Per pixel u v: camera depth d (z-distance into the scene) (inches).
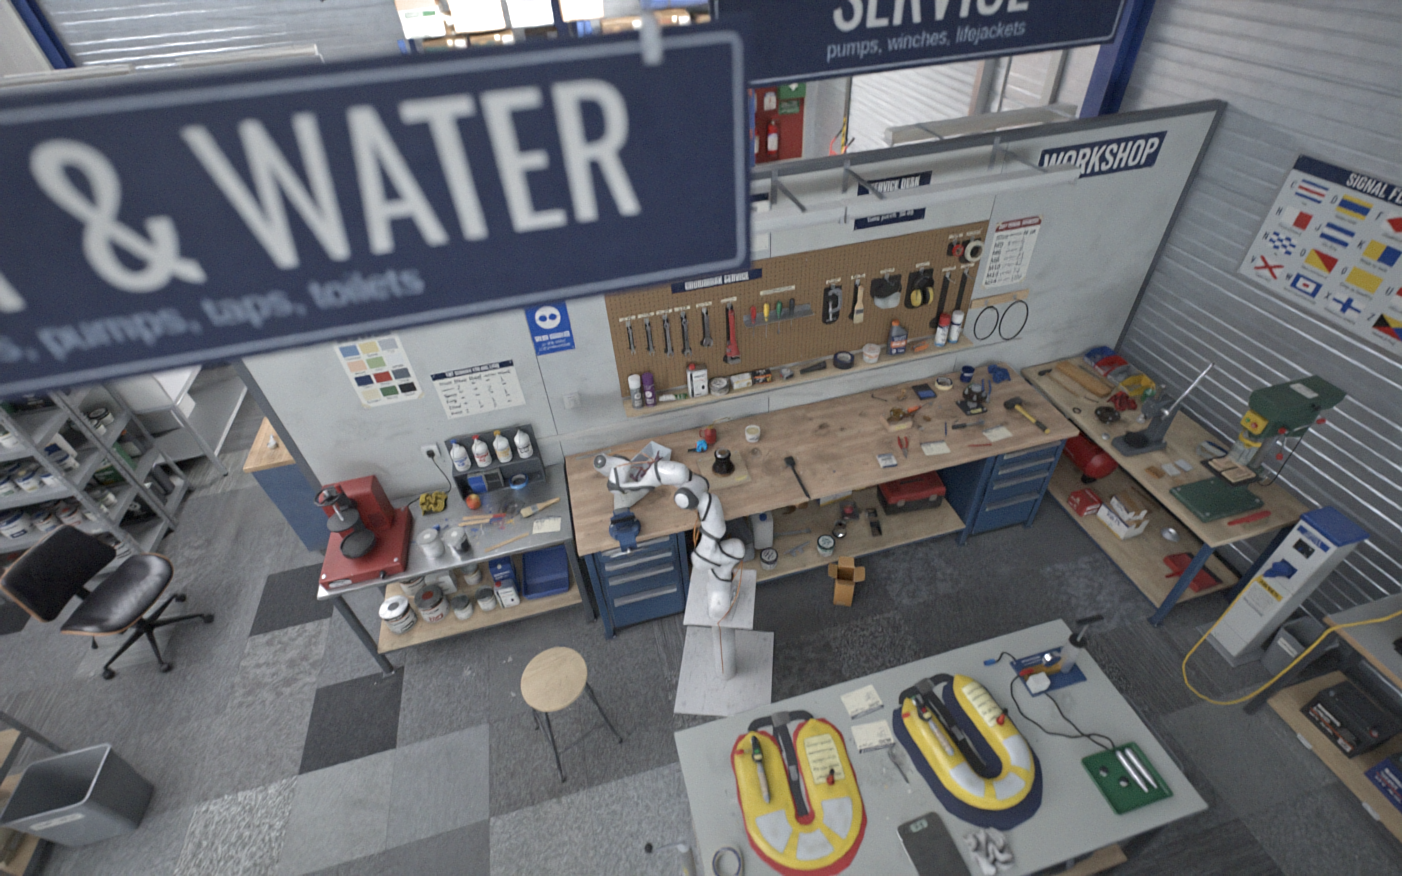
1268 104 132.08
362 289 36.18
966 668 107.38
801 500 138.82
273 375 121.58
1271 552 141.48
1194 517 133.79
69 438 171.76
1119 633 149.03
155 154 29.86
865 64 77.87
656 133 35.10
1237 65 136.13
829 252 135.72
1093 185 143.92
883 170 128.23
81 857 124.64
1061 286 160.54
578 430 148.41
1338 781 123.60
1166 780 93.07
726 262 41.13
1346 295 125.31
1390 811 113.27
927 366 165.70
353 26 271.85
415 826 125.80
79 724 145.08
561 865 119.57
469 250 36.39
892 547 162.90
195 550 182.43
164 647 159.05
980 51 80.55
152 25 255.58
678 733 101.67
